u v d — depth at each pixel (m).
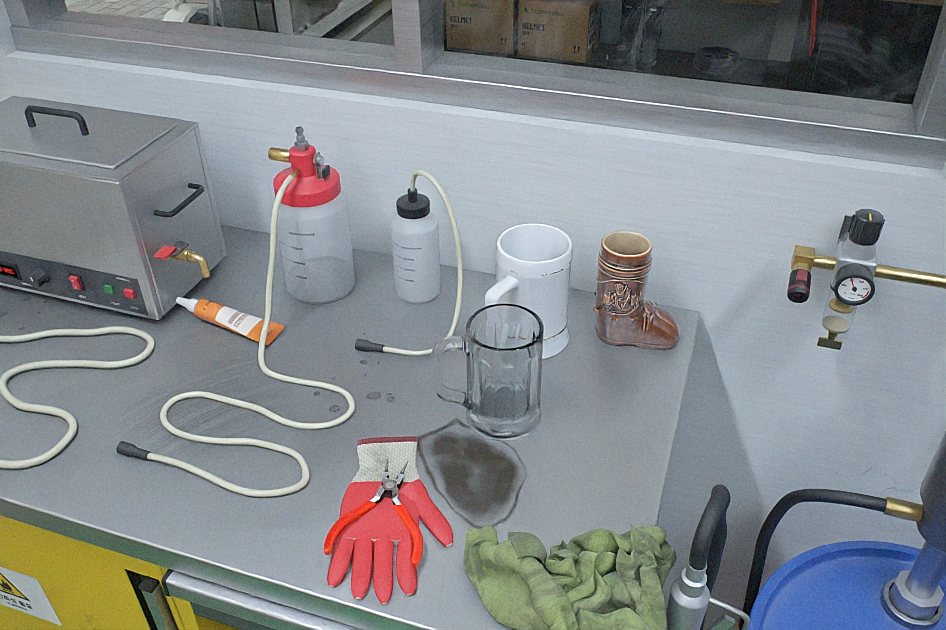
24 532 1.058
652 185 1.131
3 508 0.961
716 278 1.182
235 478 0.970
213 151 1.342
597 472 0.972
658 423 1.035
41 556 1.083
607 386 1.090
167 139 1.145
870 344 1.164
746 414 1.304
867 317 1.142
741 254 1.148
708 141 1.091
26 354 1.151
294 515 0.926
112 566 1.032
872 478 1.297
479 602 0.837
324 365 1.128
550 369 1.117
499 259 1.074
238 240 1.380
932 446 1.228
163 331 1.189
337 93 1.227
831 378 1.216
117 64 1.330
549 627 0.776
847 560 1.124
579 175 1.158
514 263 1.054
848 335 1.167
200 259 1.170
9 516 0.968
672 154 1.097
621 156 1.122
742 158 1.069
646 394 1.077
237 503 0.940
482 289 1.264
